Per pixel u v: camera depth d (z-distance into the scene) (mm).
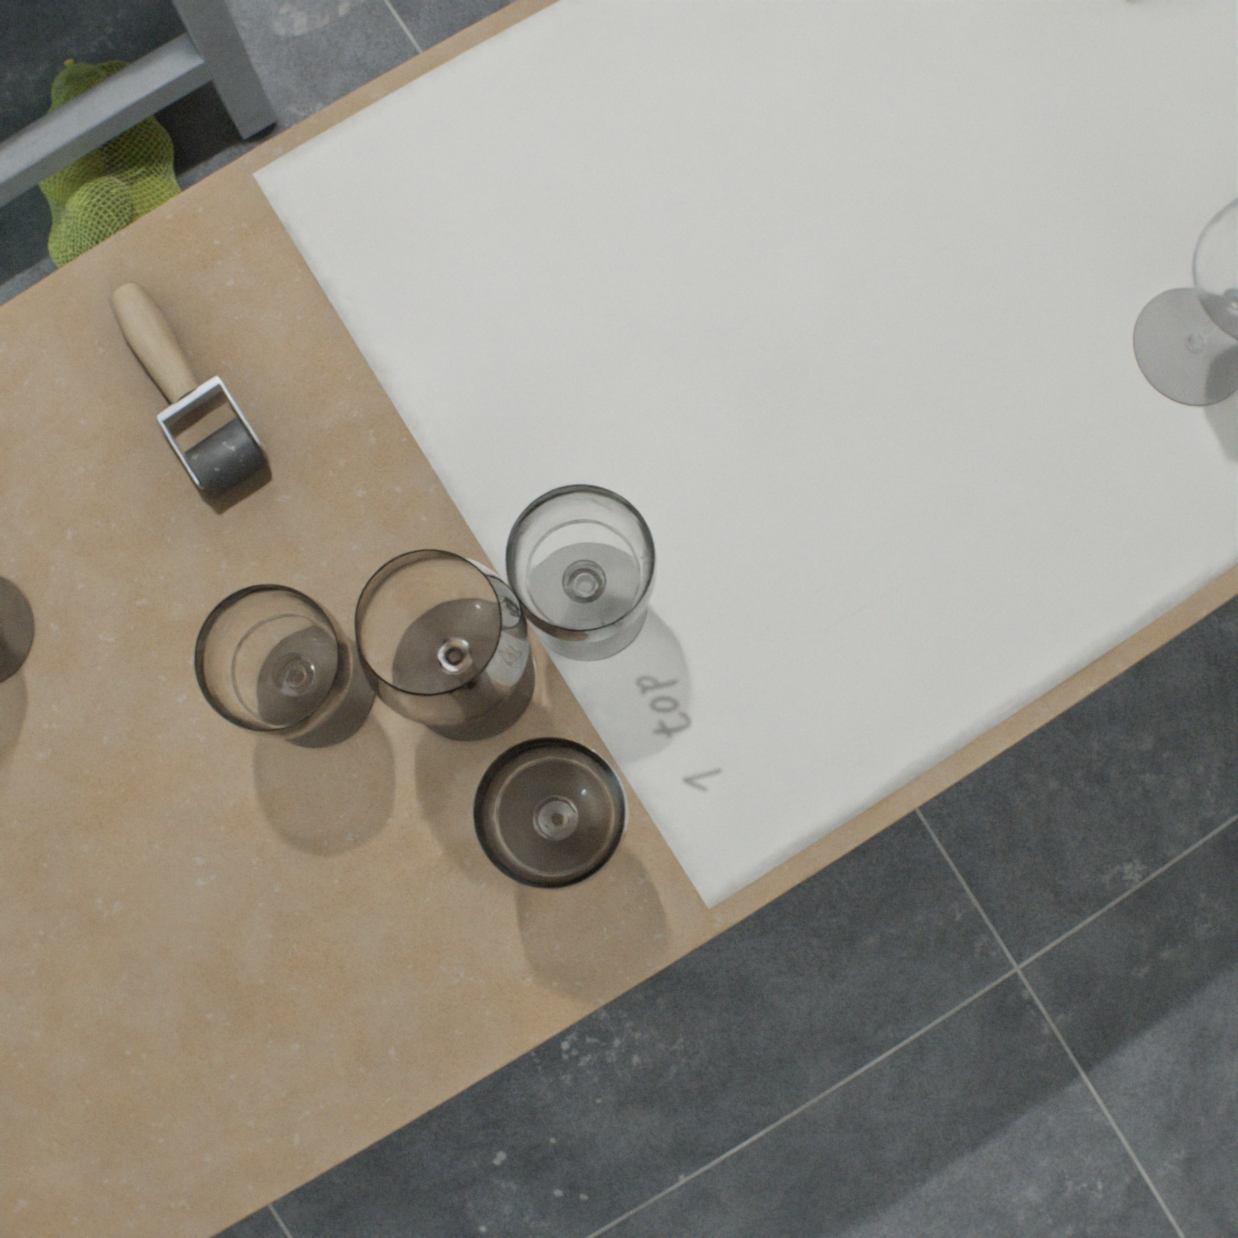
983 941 1749
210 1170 941
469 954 960
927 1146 1718
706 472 1000
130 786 973
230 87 1733
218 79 1704
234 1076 949
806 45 1041
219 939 960
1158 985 1742
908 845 1763
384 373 1008
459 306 1014
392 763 975
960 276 1018
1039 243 1022
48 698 980
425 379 1008
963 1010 1739
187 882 965
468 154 1029
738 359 1010
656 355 1010
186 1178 940
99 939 960
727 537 994
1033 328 1014
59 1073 948
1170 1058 1730
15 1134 942
